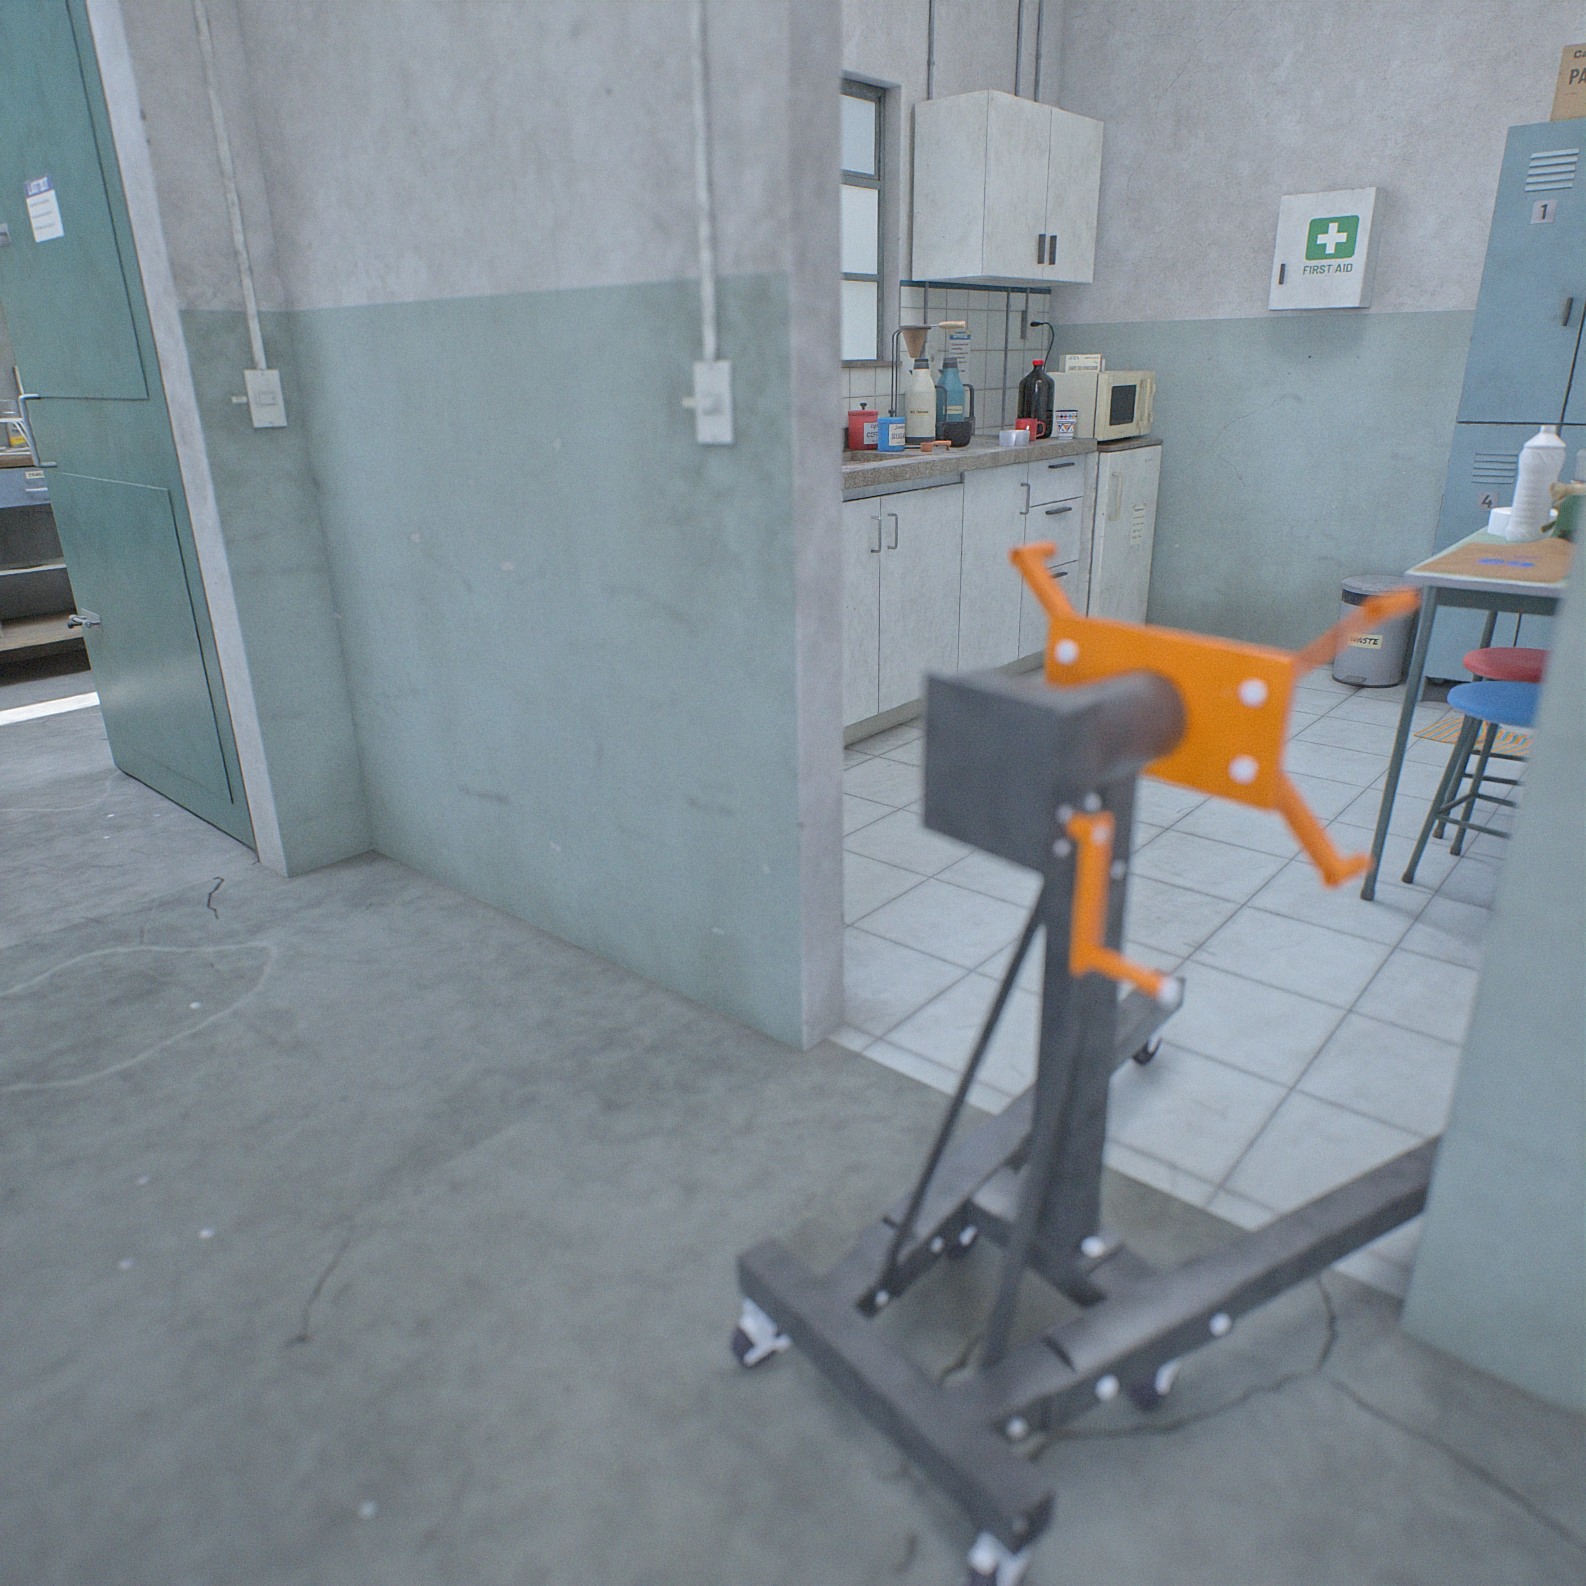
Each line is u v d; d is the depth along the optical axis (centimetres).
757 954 208.8
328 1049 211.1
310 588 270.3
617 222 180.7
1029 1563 119.1
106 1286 157.4
